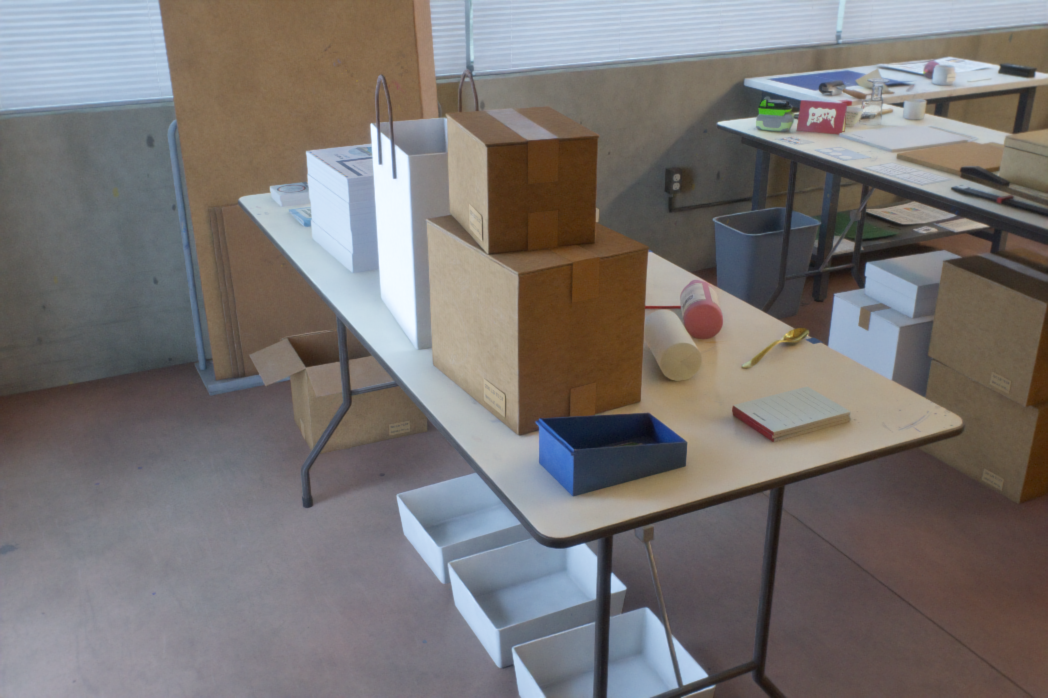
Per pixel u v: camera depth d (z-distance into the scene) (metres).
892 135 3.503
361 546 2.927
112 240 3.747
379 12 3.771
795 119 3.786
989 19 5.225
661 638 2.432
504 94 4.203
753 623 2.626
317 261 2.416
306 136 3.771
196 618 2.649
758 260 4.209
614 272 1.644
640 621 2.486
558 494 1.508
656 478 1.548
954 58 5.012
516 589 2.744
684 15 4.464
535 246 1.644
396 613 2.663
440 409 1.748
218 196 3.692
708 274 4.902
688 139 4.667
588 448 1.484
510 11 4.122
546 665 2.408
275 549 2.916
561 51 4.274
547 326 1.615
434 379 1.852
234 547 2.925
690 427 1.690
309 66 3.713
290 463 3.339
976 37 5.194
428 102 3.942
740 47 4.644
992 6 5.203
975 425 3.198
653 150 4.607
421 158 1.831
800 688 2.419
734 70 4.643
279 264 3.820
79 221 3.676
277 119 3.712
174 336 3.968
